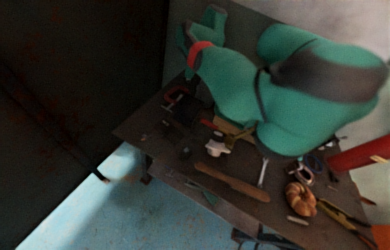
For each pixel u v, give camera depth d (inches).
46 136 20.91
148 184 45.77
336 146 29.10
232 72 9.91
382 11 19.44
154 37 32.50
